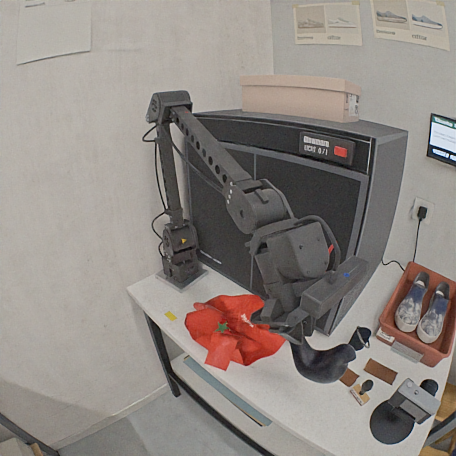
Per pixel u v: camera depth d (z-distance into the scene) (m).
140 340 1.022
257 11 0.831
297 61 0.923
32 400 0.689
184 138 0.792
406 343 0.531
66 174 0.626
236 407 0.922
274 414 0.470
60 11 0.401
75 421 0.874
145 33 0.606
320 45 0.814
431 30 0.457
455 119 0.541
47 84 0.489
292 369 0.577
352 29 0.681
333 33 0.745
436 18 0.412
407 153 0.753
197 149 0.518
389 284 0.813
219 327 0.675
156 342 0.983
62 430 0.825
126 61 0.613
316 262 0.337
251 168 0.646
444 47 0.456
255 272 0.773
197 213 0.882
